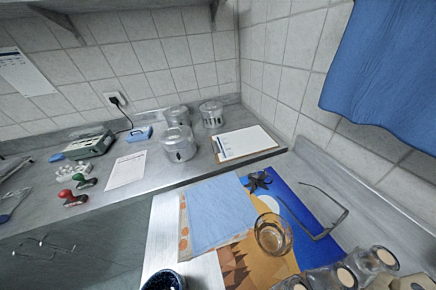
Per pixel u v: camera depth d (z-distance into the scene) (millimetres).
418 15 165
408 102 202
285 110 607
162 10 674
